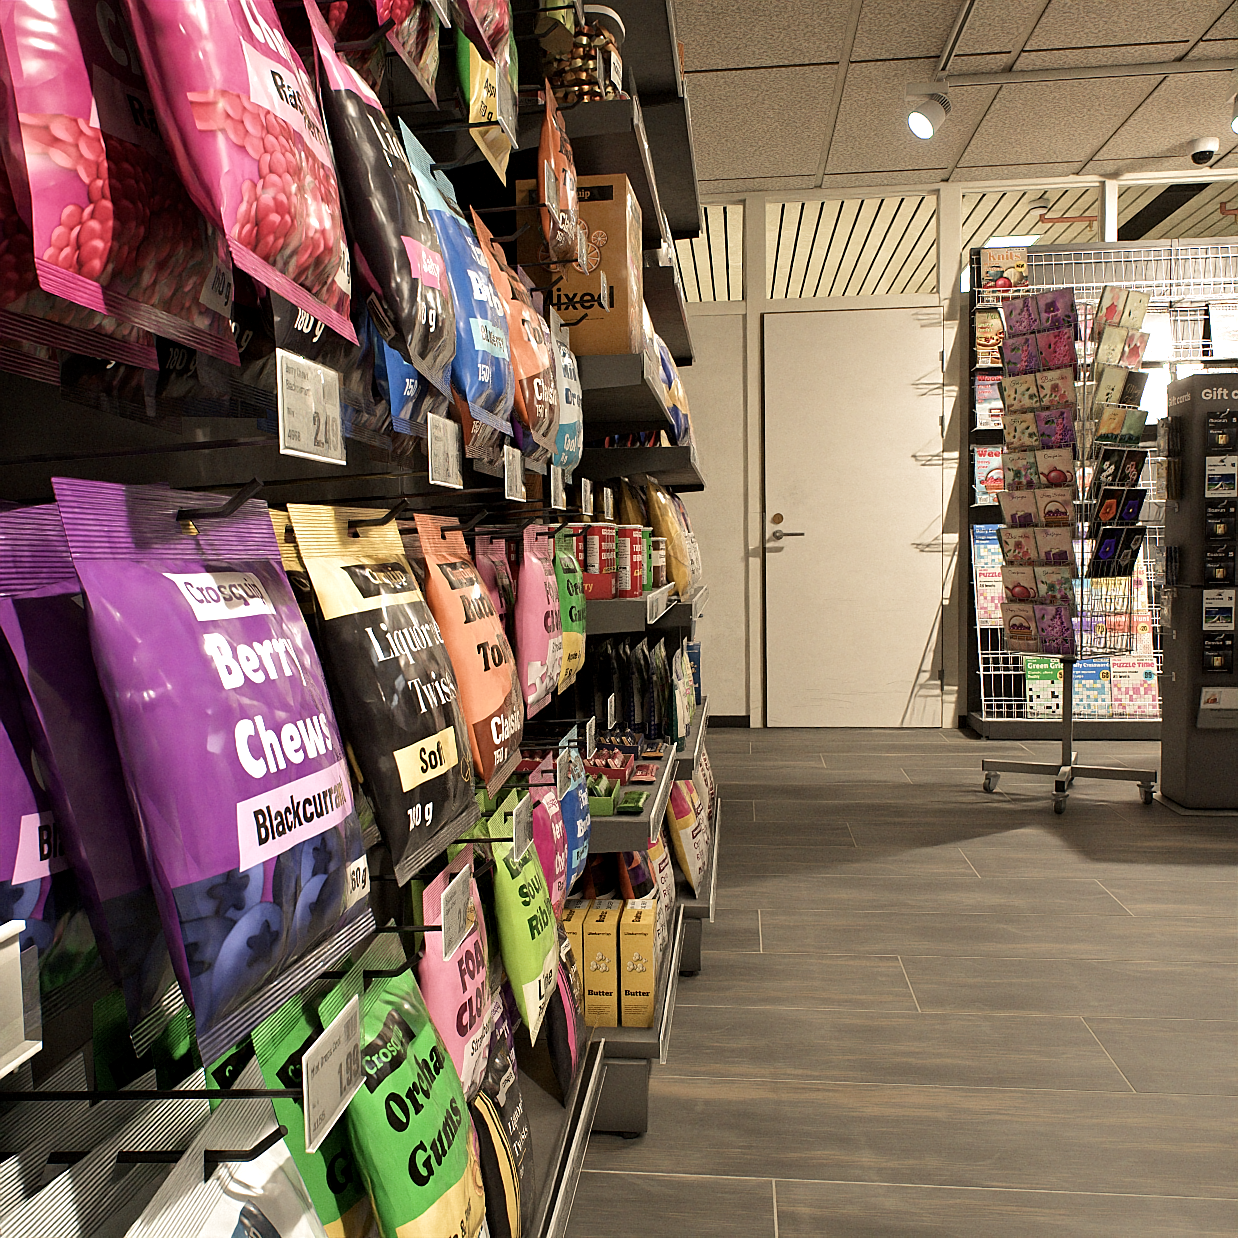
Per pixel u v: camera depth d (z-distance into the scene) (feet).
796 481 18.095
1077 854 10.747
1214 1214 4.997
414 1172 2.188
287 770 1.550
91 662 1.478
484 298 2.821
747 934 8.687
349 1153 2.282
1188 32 12.509
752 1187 5.265
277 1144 1.874
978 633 17.284
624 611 5.574
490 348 2.835
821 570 18.152
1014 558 12.897
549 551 5.719
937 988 7.576
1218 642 12.109
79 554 1.355
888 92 14.032
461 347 2.736
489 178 6.260
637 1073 5.679
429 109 6.423
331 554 2.173
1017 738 16.920
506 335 3.006
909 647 18.087
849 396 17.912
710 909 7.861
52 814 1.492
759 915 9.133
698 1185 5.288
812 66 13.229
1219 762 12.298
